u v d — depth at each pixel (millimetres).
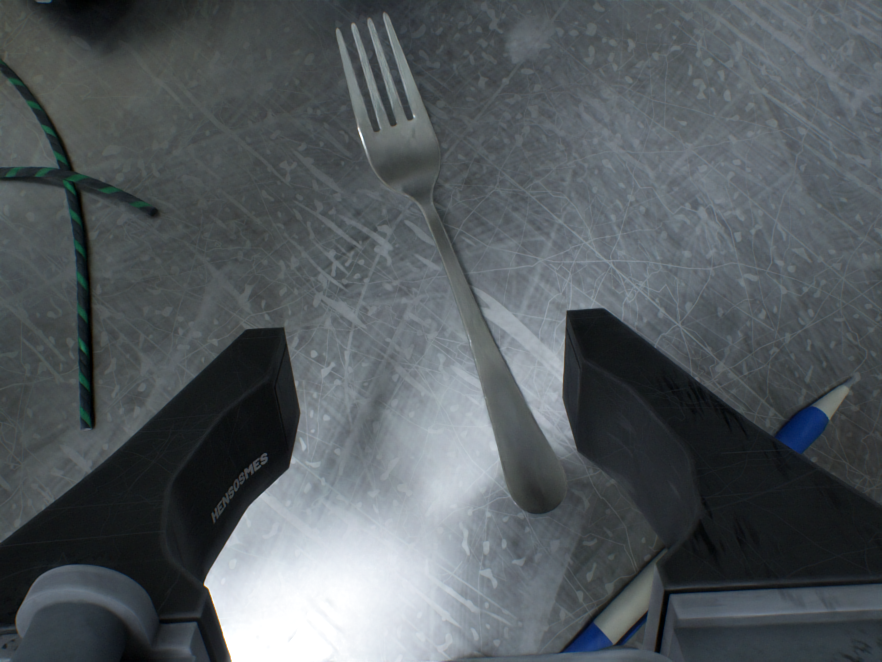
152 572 110
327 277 262
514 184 270
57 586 93
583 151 273
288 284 262
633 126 275
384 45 284
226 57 283
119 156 274
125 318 259
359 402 252
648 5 287
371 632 235
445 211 268
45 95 280
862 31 284
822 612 100
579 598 237
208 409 143
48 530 118
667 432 132
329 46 284
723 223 266
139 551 114
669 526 138
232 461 147
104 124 277
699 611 100
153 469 129
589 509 244
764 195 269
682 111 277
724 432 130
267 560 240
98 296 261
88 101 279
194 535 135
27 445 249
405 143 271
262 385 150
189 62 282
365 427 250
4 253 265
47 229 267
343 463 247
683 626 100
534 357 255
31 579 110
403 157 271
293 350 256
